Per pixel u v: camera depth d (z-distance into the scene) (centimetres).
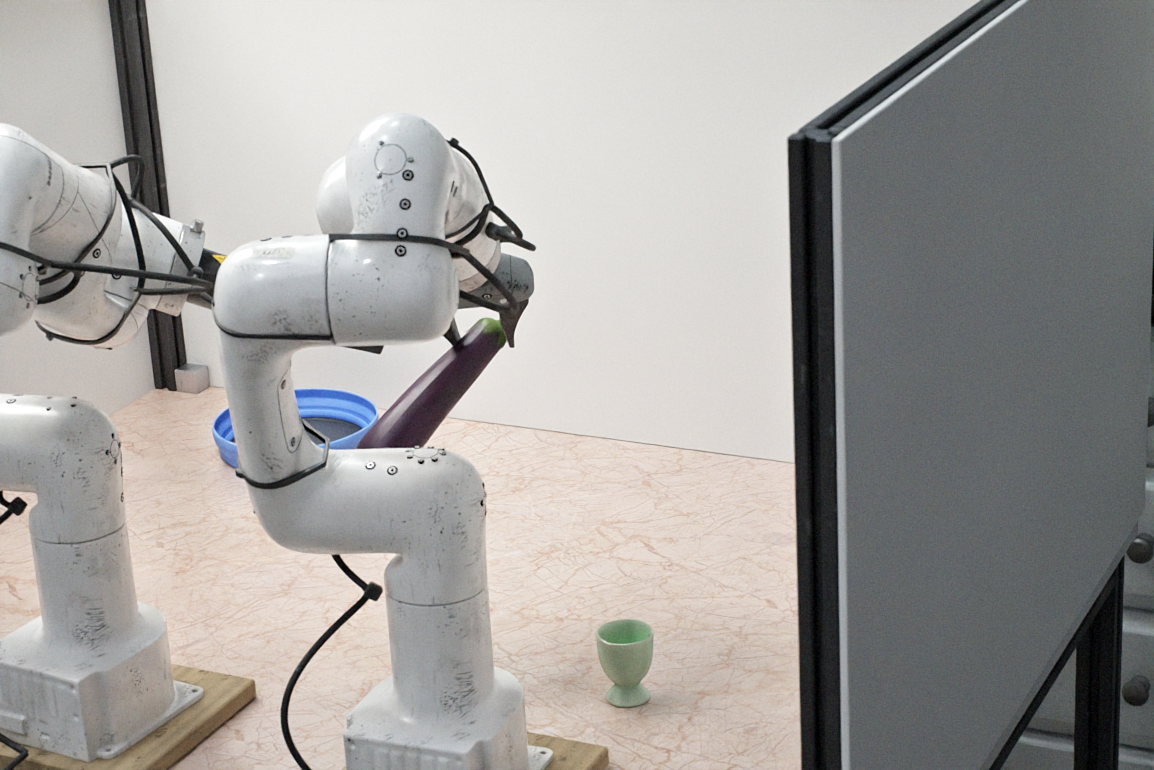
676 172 253.7
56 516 201.7
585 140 257.0
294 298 173.5
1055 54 195.3
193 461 268.6
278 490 184.4
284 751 207.5
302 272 173.6
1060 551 214.8
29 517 204.5
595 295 263.0
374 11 262.8
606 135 255.7
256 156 275.9
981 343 185.5
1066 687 278.4
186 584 239.3
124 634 207.1
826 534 162.7
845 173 154.1
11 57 260.0
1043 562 209.8
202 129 277.9
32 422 200.7
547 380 269.3
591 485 256.8
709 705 211.2
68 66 268.9
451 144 188.1
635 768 201.8
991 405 189.9
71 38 268.8
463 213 186.5
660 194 255.4
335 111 269.3
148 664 206.9
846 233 155.5
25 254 186.5
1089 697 248.7
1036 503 205.5
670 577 235.2
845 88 242.4
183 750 207.2
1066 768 282.0
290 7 267.2
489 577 237.3
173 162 281.3
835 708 167.1
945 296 176.0
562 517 249.6
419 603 188.2
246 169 277.2
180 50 275.5
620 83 253.0
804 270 156.8
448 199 178.8
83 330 203.6
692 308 258.4
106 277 202.4
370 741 189.7
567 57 254.6
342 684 218.2
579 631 225.5
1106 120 212.5
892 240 163.9
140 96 276.4
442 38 260.3
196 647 226.5
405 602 188.8
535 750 200.9
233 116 275.4
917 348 171.4
